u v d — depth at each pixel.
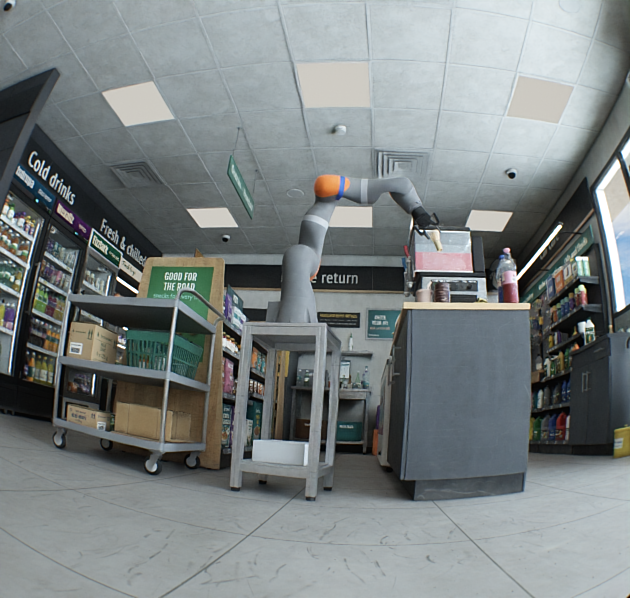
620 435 2.023
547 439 3.654
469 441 1.726
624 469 1.483
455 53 2.842
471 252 2.582
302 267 2.148
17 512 0.659
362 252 6.680
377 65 3.105
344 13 2.619
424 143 4.018
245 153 4.419
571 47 2.417
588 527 0.756
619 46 2.153
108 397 2.547
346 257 6.796
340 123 3.865
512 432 1.705
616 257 3.418
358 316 6.444
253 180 4.918
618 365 2.435
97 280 4.437
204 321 2.427
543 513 1.083
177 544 0.824
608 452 2.280
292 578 0.690
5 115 2.872
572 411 2.988
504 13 2.329
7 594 0.248
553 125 3.386
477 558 0.754
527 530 0.916
